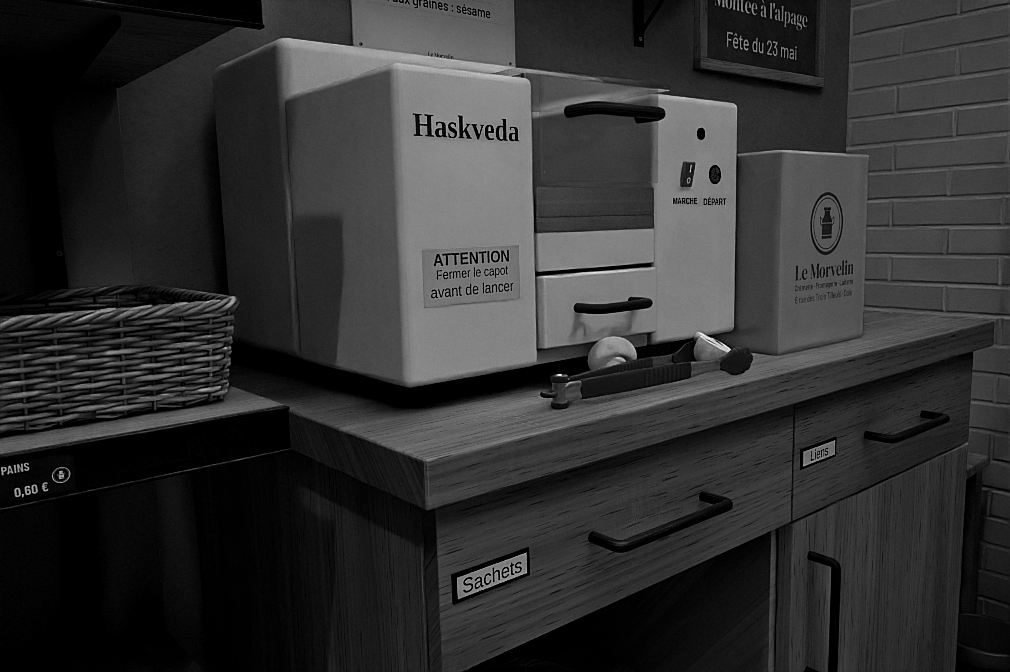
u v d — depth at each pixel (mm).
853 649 1082
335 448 690
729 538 873
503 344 768
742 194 985
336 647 780
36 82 867
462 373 741
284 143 839
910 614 1187
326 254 791
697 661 1075
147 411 672
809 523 978
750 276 989
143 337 643
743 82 1737
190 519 1069
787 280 969
